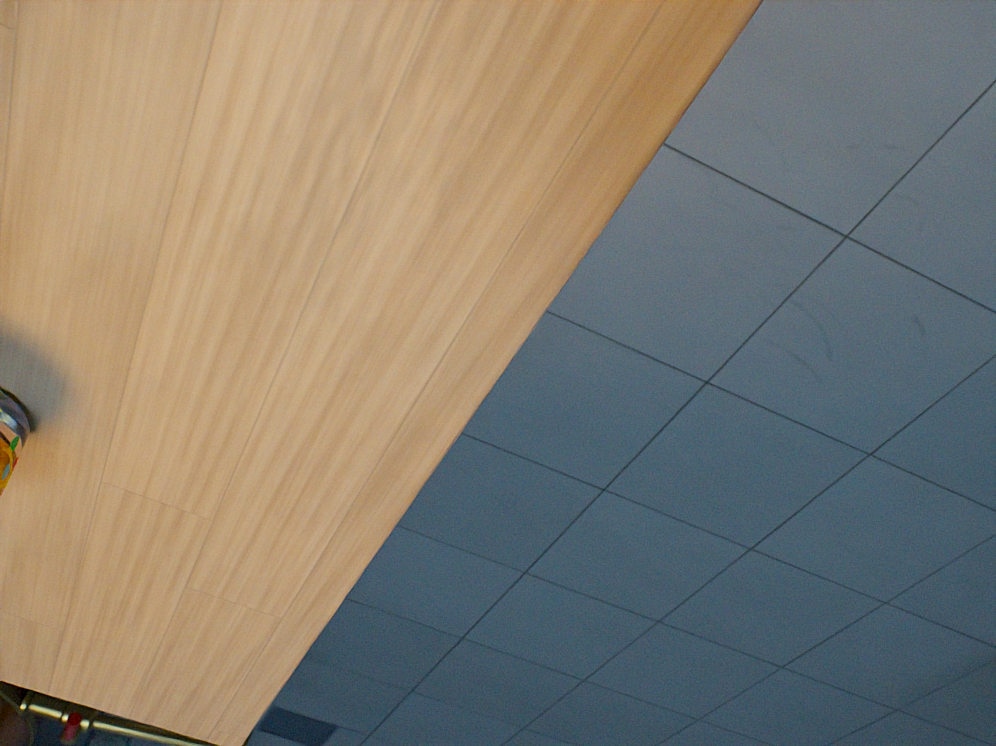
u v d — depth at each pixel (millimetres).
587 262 1294
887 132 1105
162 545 339
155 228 234
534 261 227
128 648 402
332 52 194
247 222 229
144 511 325
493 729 2389
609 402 1487
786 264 1257
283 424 282
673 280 1298
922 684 1986
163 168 220
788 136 1124
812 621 1865
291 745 2615
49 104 212
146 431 293
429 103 200
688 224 1230
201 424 287
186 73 202
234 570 346
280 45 195
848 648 1919
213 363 267
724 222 1221
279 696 2399
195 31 195
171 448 297
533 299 236
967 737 2127
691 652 2003
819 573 1746
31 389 285
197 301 250
